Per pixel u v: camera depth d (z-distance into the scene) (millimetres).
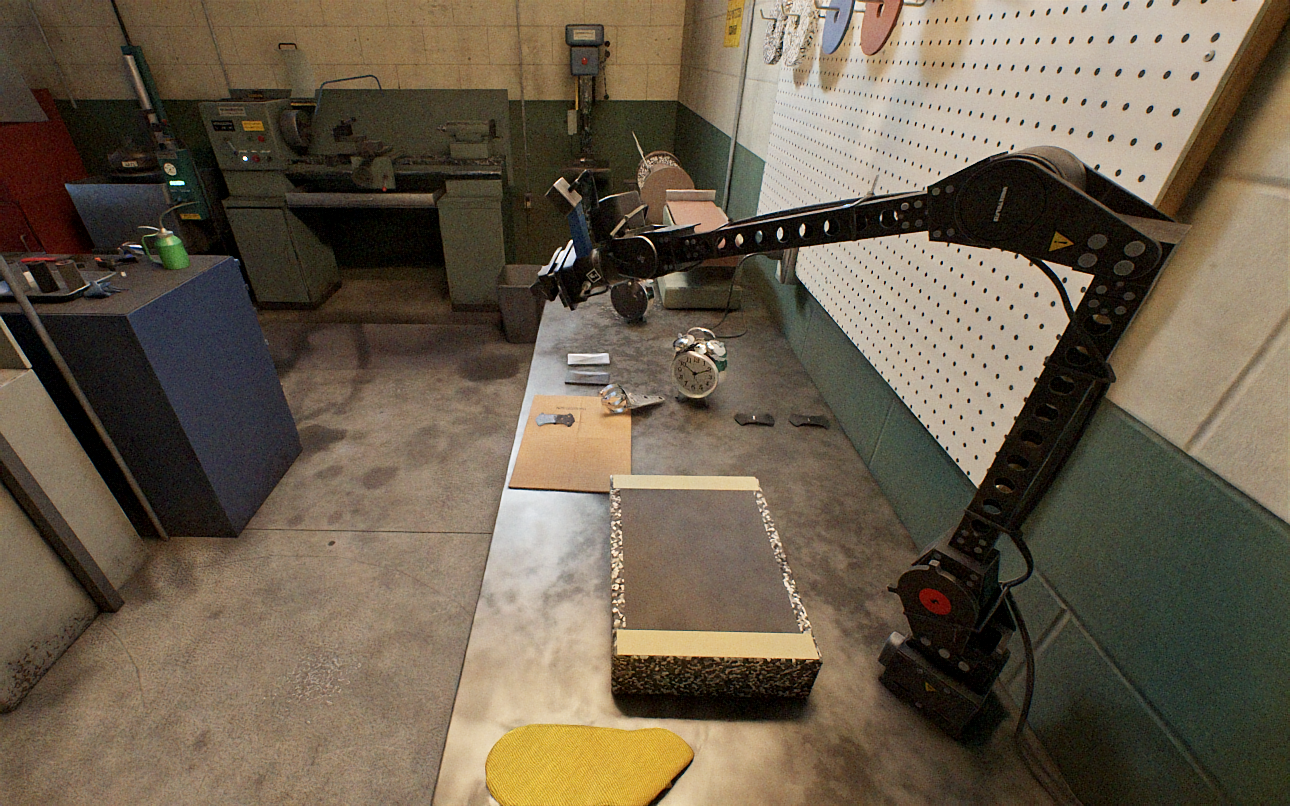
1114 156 497
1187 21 436
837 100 1083
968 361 689
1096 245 374
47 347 1577
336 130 3269
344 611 1767
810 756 581
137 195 3361
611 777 546
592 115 3632
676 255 693
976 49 682
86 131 3762
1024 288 600
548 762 573
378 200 3381
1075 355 451
